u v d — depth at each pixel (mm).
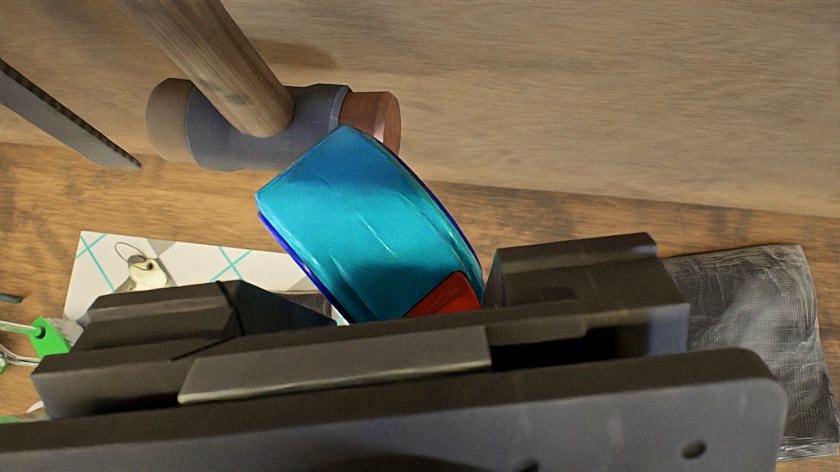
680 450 79
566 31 248
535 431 77
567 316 89
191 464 79
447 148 396
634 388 75
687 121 312
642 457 80
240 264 477
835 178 355
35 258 504
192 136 253
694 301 406
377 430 77
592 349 98
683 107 298
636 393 75
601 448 79
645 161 373
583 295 99
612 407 76
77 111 423
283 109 237
